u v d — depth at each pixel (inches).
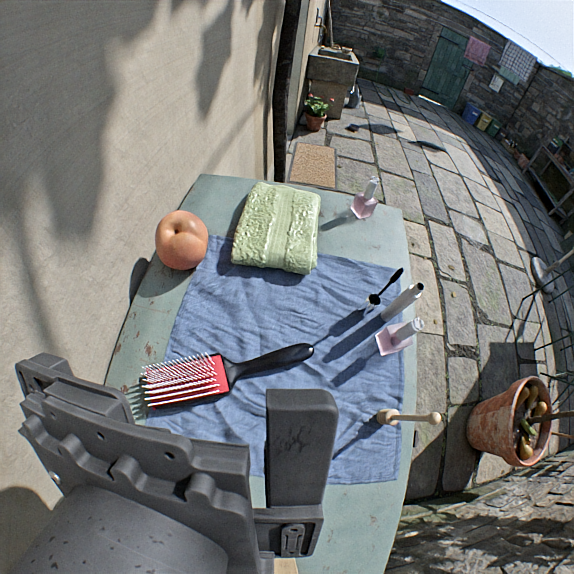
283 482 2.49
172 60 9.11
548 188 101.91
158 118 10.59
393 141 95.32
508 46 32.48
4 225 3.84
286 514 2.40
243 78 20.49
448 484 34.09
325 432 2.37
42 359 2.34
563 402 38.81
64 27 2.45
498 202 86.02
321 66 75.40
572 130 66.51
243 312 12.29
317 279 13.57
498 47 81.04
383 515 7.69
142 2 4.44
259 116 31.67
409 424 10.08
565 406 40.14
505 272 64.23
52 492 4.62
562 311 59.56
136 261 12.60
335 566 6.16
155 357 10.75
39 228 5.45
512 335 52.76
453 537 15.71
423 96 156.36
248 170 33.96
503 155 127.91
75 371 8.06
